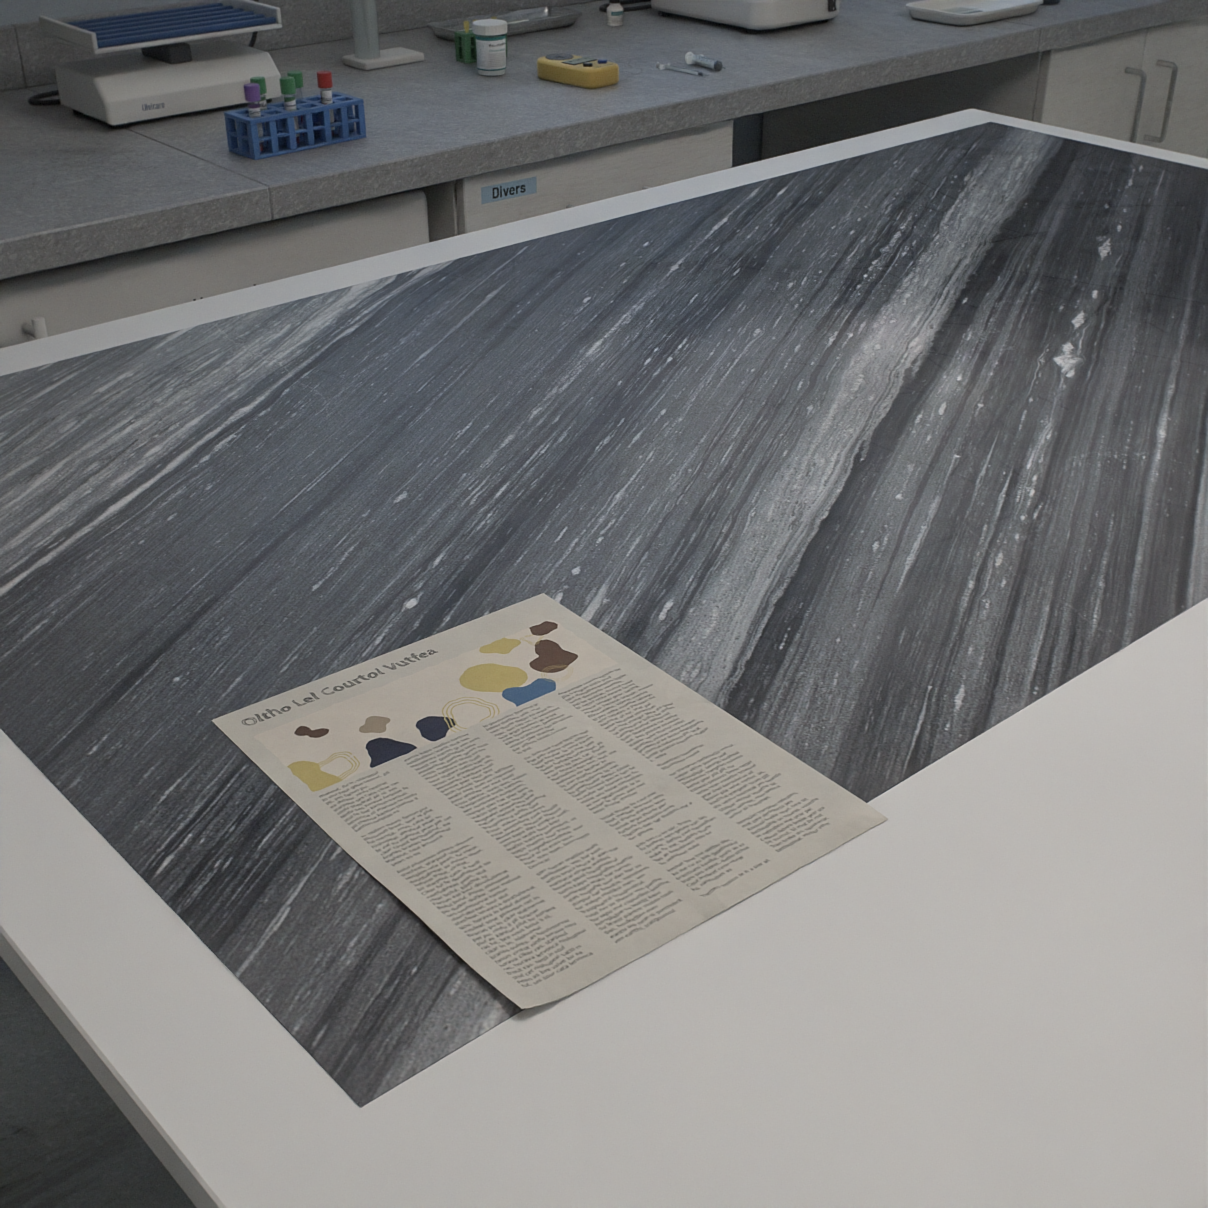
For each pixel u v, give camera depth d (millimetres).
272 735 818
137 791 778
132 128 1910
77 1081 1779
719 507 1043
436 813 761
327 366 1261
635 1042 635
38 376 1245
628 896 708
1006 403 1190
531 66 2207
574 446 1127
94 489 1070
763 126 3038
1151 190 1683
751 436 1140
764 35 2392
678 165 2089
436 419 1169
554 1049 632
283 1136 594
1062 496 1054
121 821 758
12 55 2076
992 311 1363
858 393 1208
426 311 1370
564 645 893
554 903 704
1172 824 754
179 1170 595
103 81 1885
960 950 680
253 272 1761
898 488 1066
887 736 816
